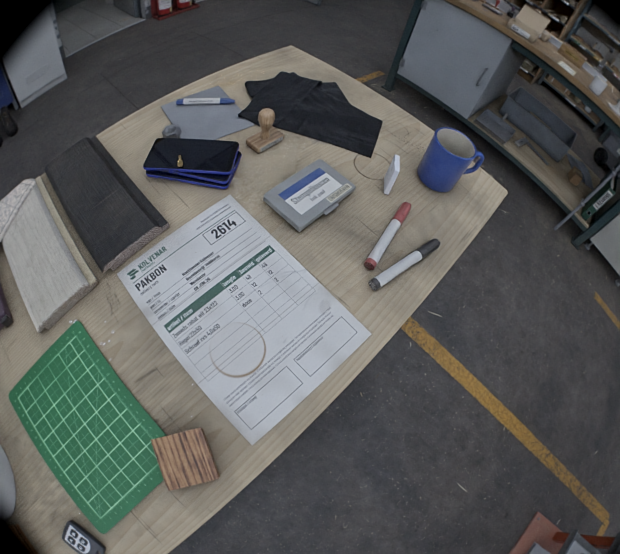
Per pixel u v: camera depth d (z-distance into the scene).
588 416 1.437
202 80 0.646
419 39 1.749
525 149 1.944
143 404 0.380
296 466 1.176
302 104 0.636
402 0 3.445
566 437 1.371
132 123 0.565
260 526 1.055
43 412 0.337
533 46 1.277
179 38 2.229
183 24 2.362
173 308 0.437
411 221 0.562
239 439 0.386
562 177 1.920
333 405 1.296
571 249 1.905
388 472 1.215
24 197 0.432
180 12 2.471
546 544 1.106
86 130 1.667
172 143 0.511
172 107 0.593
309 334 0.455
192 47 2.171
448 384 1.402
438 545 1.099
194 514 0.336
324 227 0.528
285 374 0.429
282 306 0.465
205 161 0.504
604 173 2.513
